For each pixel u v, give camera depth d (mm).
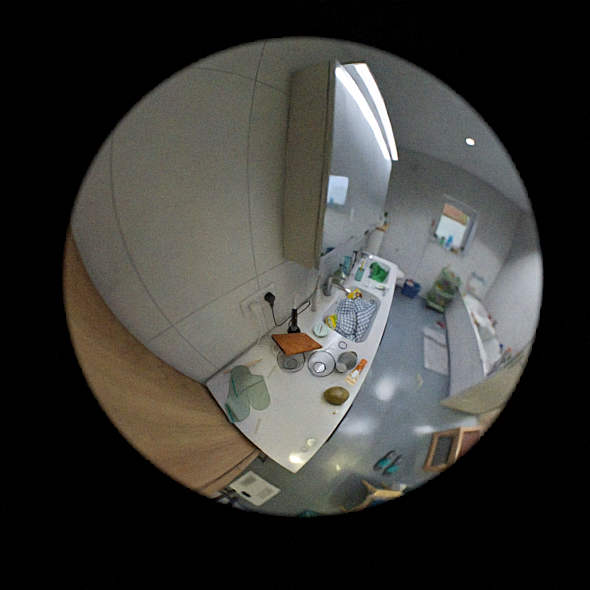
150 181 105
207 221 240
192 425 121
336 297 871
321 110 177
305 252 433
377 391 953
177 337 255
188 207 193
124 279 118
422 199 1523
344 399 344
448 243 1494
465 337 911
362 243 1556
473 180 685
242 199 284
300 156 284
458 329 1144
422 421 530
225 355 439
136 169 69
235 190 258
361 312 783
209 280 301
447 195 1176
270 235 412
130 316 136
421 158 1165
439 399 649
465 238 1280
